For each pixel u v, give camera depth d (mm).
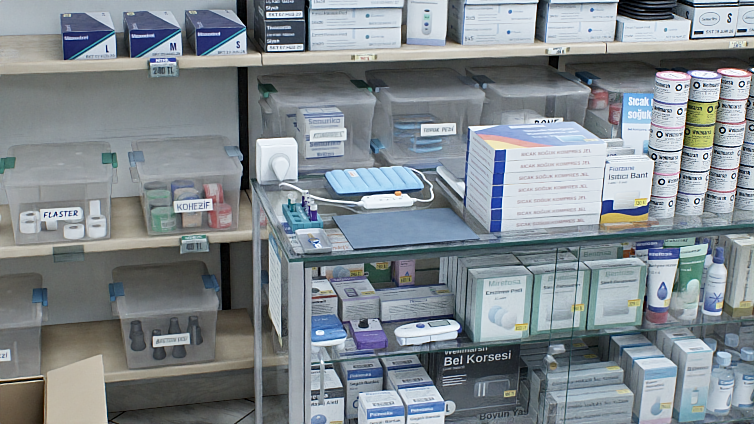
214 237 2947
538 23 3059
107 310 3306
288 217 2423
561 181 2413
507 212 2405
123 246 2894
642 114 2736
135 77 3101
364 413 2524
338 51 2874
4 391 1504
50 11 2988
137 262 3280
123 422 3367
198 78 3145
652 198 2505
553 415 2626
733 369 2769
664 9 3096
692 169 2498
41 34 2986
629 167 2446
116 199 3168
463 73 3336
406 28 3174
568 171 2410
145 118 3146
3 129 3059
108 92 3096
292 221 2389
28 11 2974
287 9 2819
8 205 3104
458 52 2945
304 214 2430
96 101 3096
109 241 2882
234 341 3190
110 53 2737
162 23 2812
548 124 2537
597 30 3055
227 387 3487
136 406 3432
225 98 3183
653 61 3479
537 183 2400
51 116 3080
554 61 3382
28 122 3070
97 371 1480
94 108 3101
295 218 2406
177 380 3438
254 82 3189
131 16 2888
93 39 2715
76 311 3283
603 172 2431
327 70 3230
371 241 2340
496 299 2482
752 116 2511
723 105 2481
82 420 1377
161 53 2767
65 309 3273
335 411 2610
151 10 3052
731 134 2493
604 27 3058
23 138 3080
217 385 3476
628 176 2453
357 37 2896
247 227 2990
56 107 3075
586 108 3323
